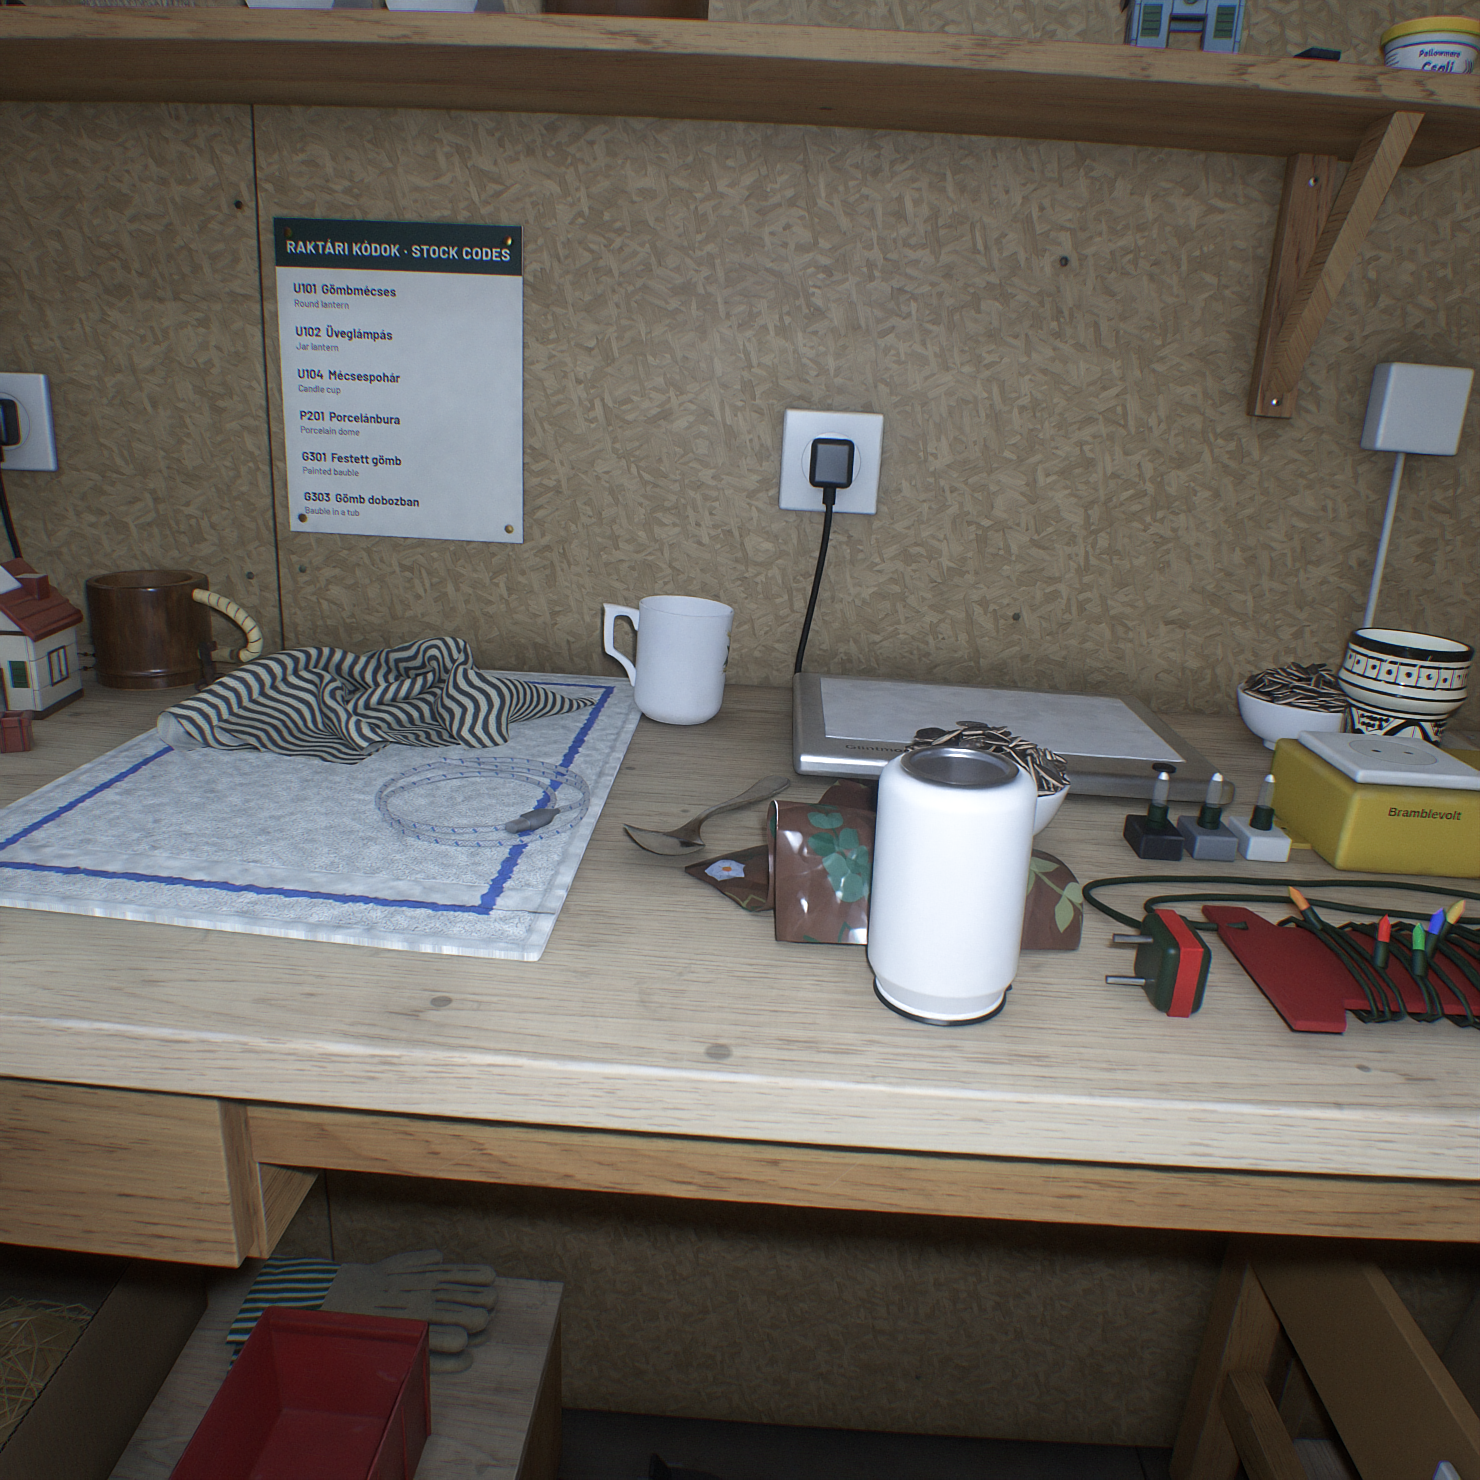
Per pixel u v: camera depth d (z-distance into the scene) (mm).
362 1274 1124
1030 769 622
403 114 863
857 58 680
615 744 788
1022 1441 1257
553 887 560
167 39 692
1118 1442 1246
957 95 742
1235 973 519
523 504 952
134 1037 427
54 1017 430
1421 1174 423
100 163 881
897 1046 446
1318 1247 913
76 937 491
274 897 531
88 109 869
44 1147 470
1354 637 762
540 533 959
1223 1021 477
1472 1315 1082
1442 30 709
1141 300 883
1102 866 635
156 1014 437
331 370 922
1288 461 915
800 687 899
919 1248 1171
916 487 935
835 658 982
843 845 526
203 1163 469
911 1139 426
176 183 884
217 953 486
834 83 732
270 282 905
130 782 664
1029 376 904
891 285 887
